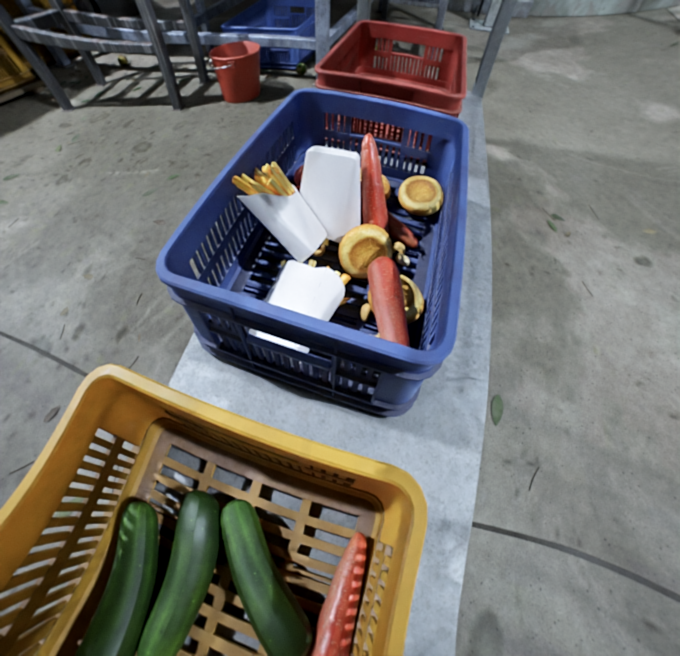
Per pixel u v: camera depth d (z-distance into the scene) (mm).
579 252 821
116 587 241
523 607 436
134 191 945
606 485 521
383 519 295
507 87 1389
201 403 233
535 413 596
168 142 1088
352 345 262
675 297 743
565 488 521
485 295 471
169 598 240
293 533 307
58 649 254
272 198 374
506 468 547
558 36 1823
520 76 1476
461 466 353
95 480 260
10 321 705
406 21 1933
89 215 898
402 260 469
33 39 1084
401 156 534
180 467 337
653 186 993
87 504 253
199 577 253
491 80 1424
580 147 1121
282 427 378
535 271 779
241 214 434
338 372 326
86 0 1658
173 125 1156
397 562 192
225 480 347
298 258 406
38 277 777
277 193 386
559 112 1274
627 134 1179
